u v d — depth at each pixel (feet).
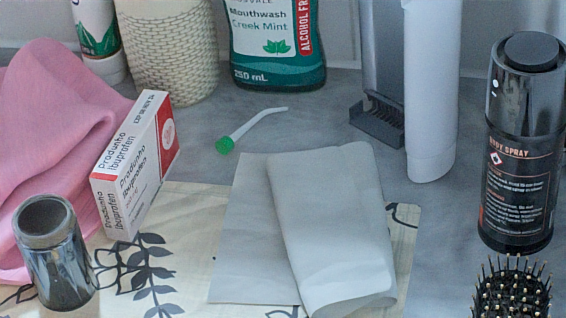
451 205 2.210
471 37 2.504
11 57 2.840
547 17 2.021
